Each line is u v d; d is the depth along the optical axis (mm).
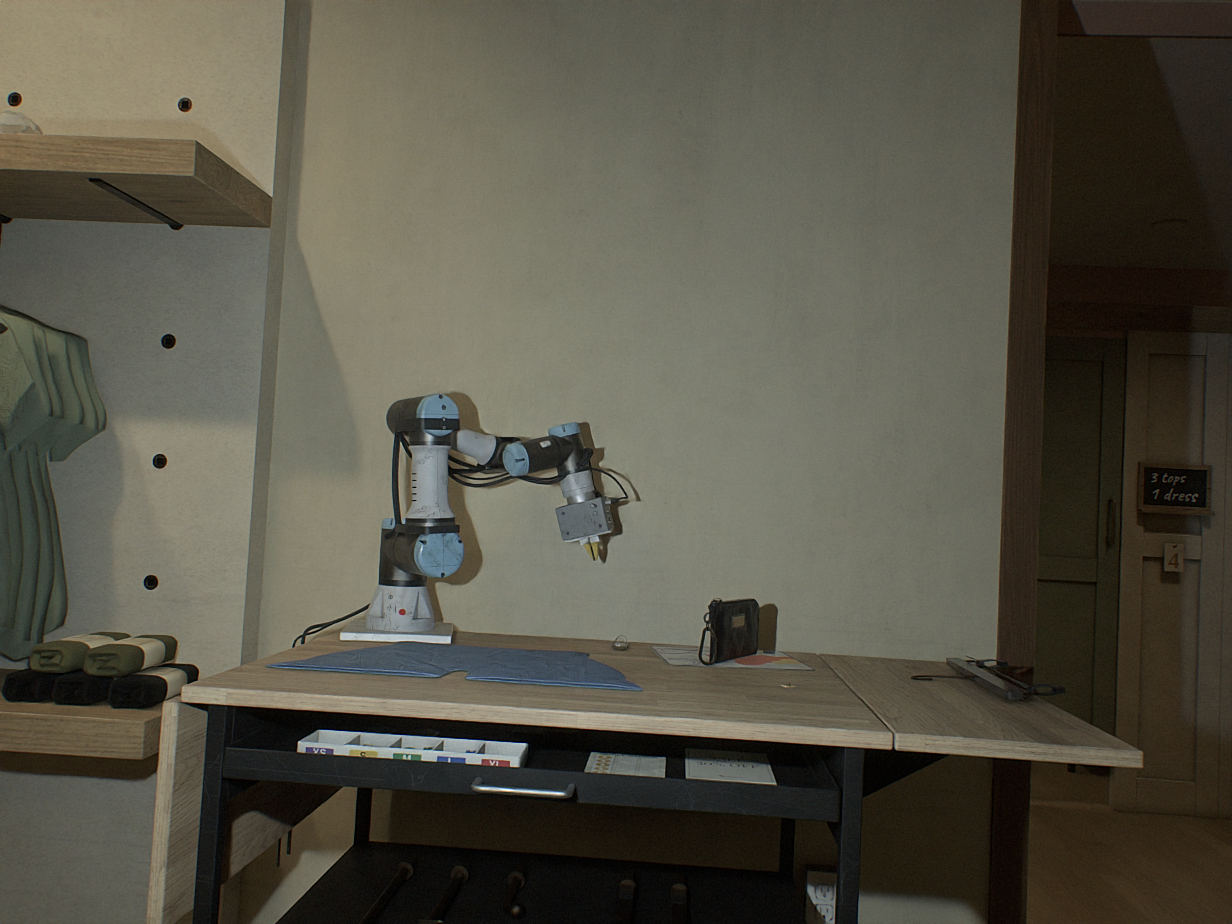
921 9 2119
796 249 2112
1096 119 3794
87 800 2074
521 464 1884
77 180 1833
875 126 2114
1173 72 3385
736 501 2096
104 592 2092
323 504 2153
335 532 2148
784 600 2080
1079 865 3536
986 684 1636
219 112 2125
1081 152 4128
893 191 2105
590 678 1514
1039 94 2083
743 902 1788
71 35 2155
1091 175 4386
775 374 2103
